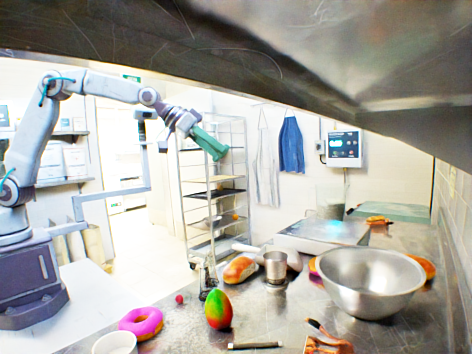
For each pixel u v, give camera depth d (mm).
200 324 534
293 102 330
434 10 124
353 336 464
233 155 2861
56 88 486
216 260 2407
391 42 177
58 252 2164
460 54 186
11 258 505
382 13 135
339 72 263
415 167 1735
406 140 446
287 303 602
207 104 2806
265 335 491
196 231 3371
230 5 130
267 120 2492
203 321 545
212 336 494
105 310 602
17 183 506
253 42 184
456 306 422
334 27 159
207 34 165
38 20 101
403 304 459
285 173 2473
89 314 580
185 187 3364
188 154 3196
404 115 440
